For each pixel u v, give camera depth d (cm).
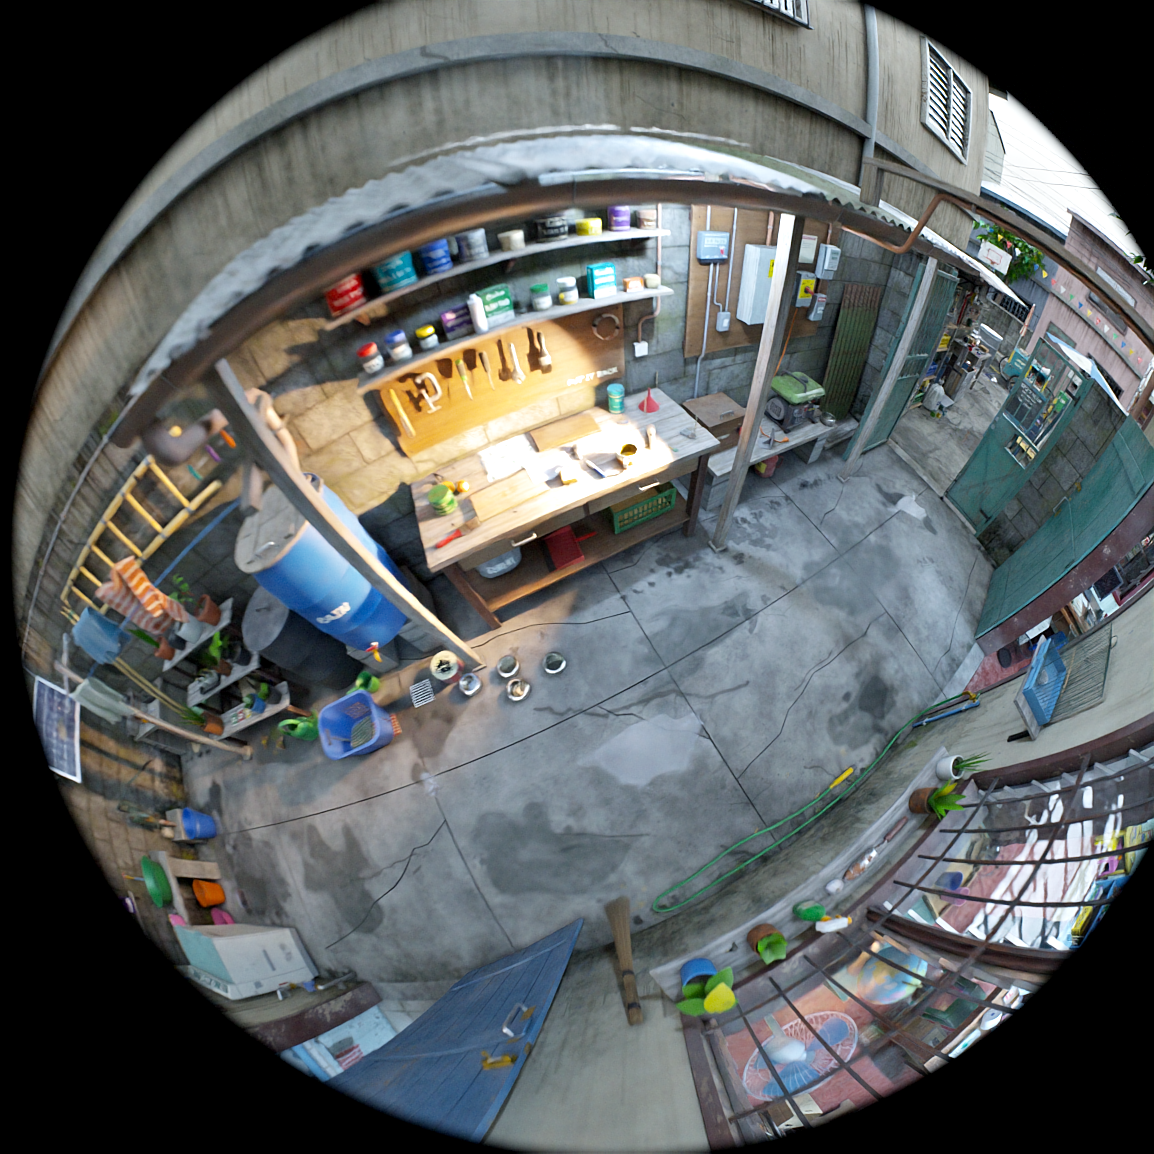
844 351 248.6
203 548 114.3
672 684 196.2
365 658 181.2
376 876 129.0
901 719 170.0
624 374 188.9
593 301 134.2
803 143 103.9
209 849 98.0
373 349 106.5
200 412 77.7
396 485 171.1
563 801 163.2
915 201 146.6
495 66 43.0
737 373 229.1
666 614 219.1
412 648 210.8
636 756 175.7
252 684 164.1
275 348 86.9
